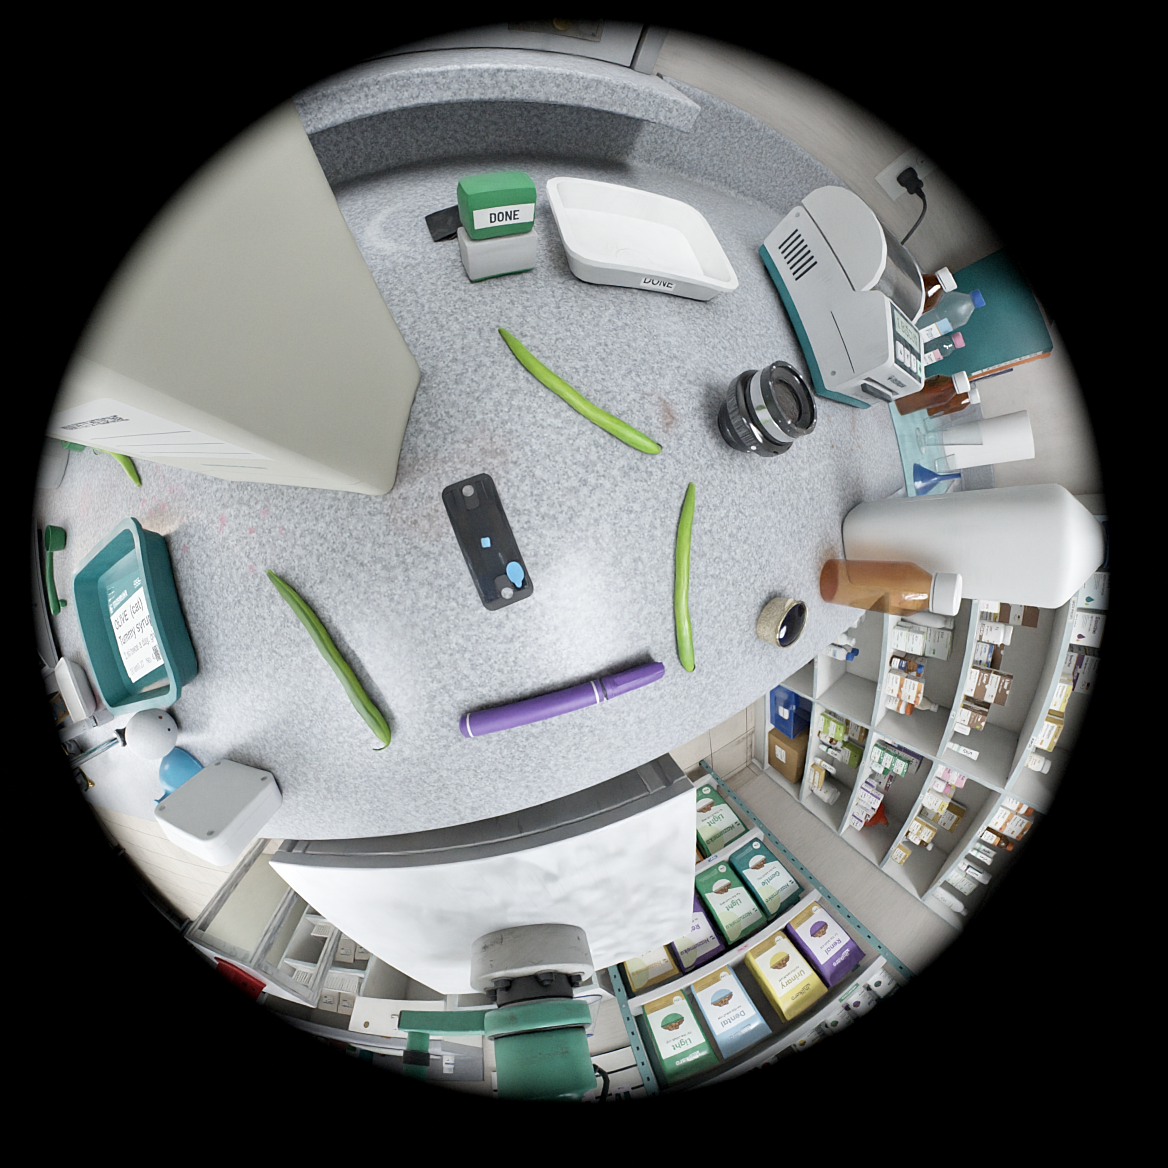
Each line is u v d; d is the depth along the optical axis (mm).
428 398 129
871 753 634
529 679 148
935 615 489
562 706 138
